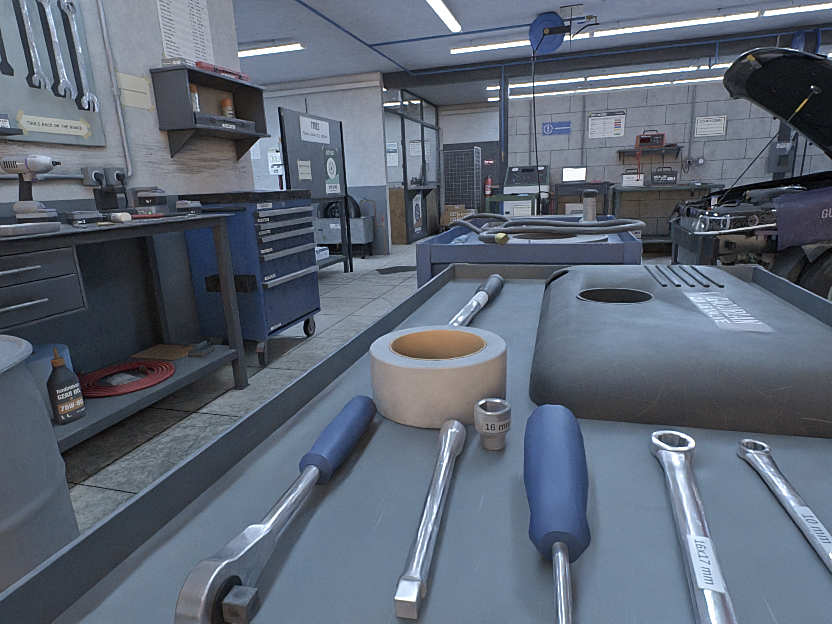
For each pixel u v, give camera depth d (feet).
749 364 1.196
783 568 0.752
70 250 5.586
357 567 0.789
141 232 6.506
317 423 1.276
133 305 8.533
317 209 23.730
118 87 8.125
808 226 8.821
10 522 2.859
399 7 14.416
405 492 0.975
